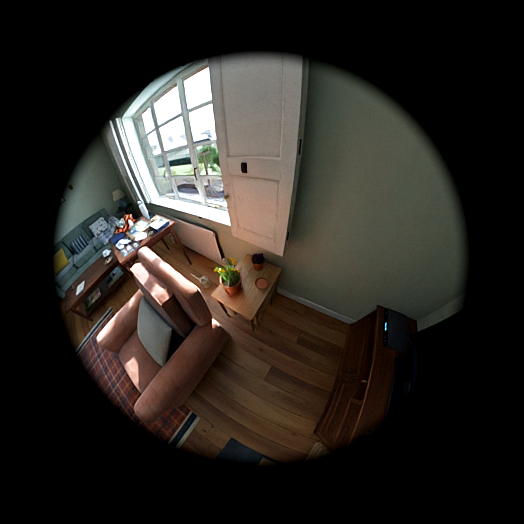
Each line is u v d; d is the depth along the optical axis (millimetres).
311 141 466
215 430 604
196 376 744
